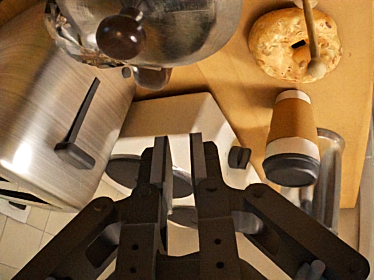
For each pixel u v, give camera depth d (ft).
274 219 0.333
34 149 0.725
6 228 1.646
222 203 0.365
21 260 1.712
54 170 0.785
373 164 1.972
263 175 1.875
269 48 0.841
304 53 0.865
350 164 1.516
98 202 0.382
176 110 1.213
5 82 0.699
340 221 2.109
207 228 0.317
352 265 0.258
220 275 0.268
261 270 2.207
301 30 0.759
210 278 0.266
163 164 0.445
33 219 1.850
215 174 0.433
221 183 0.394
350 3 0.708
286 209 0.343
